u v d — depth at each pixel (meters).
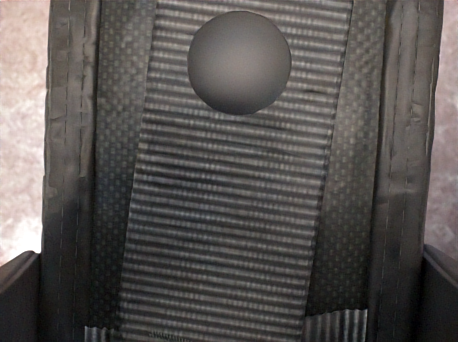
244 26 0.125
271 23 0.125
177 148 0.129
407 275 0.135
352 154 0.133
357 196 0.134
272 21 0.126
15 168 0.168
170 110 0.128
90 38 0.135
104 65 0.135
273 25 0.125
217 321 0.131
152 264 0.132
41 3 0.163
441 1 0.132
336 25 0.125
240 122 0.128
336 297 0.137
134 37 0.134
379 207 0.134
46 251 0.139
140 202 0.131
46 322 0.139
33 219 0.169
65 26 0.135
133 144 0.135
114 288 0.138
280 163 0.128
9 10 0.164
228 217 0.130
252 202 0.129
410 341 0.138
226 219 0.130
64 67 0.135
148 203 0.131
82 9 0.134
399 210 0.134
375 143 0.134
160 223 0.131
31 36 0.164
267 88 0.125
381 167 0.133
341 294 0.136
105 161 0.136
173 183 0.130
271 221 0.129
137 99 0.135
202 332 0.132
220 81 0.125
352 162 0.134
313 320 0.135
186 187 0.130
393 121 0.133
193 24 0.127
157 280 0.132
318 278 0.136
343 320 0.136
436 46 0.132
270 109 0.127
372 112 0.133
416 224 0.135
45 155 0.138
